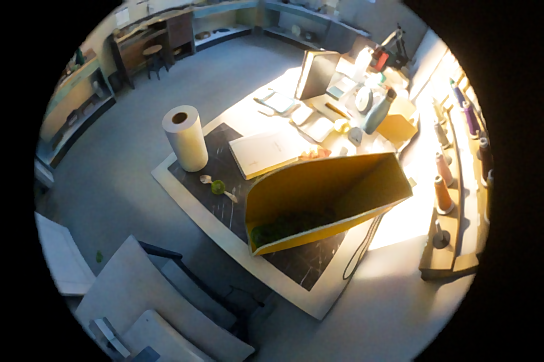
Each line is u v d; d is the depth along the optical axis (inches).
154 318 17.72
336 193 18.65
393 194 12.80
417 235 12.86
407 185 11.15
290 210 20.26
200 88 81.06
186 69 88.70
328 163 11.43
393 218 19.73
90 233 46.25
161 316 19.68
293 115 29.27
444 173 9.63
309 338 15.68
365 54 30.36
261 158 23.32
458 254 6.39
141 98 76.08
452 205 8.27
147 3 49.35
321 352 11.84
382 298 11.62
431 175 15.49
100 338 10.54
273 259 19.70
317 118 29.73
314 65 24.09
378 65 46.32
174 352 15.62
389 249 16.25
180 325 20.12
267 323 30.30
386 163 13.15
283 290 18.36
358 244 21.37
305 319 20.55
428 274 7.73
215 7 74.42
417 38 58.24
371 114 26.63
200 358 16.04
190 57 95.71
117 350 10.66
